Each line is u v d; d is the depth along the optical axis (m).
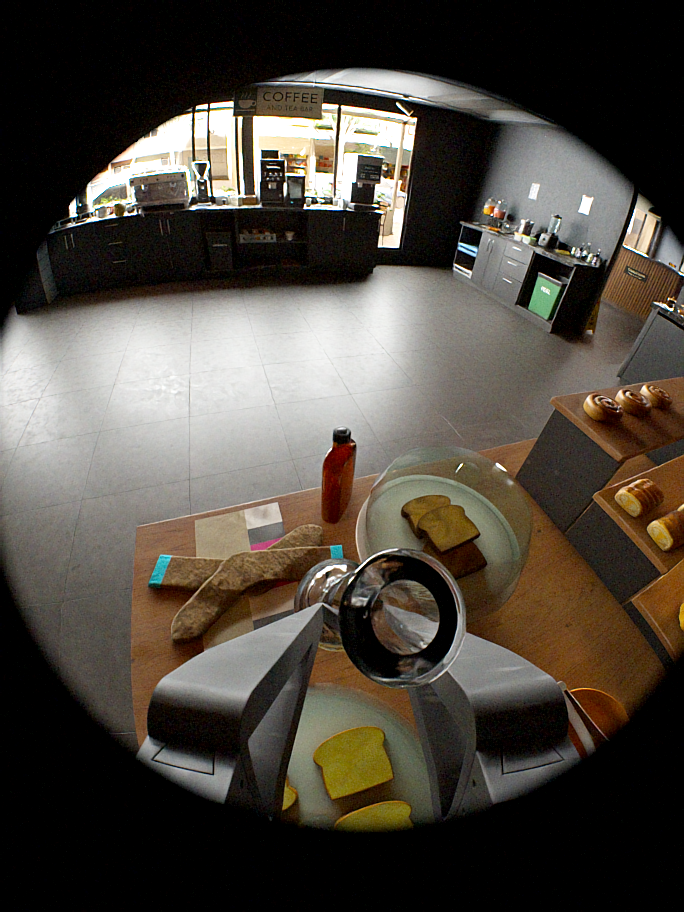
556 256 3.693
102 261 3.717
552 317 4.177
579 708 0.410
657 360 2.864
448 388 2.837
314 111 2.796
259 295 4.073
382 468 2.057
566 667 0.497
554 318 3.996
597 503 0.610
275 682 0.073
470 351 3.432
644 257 5.022
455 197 5.339
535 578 0.618
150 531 0.611
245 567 0.569
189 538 0.612
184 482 1.825
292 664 0.087
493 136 4.600
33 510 1.555
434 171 4.935
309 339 3.269
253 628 0.508
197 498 1.756
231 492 1.810
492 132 4.586
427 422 2.451
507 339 3.798
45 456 1.838
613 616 0.566
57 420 2.084
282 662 0.079
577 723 0.396
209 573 0.558
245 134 3.789
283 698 0.092
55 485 1.695
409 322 3.846
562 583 0.613
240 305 3.782
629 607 0.564
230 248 4.288
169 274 4.162
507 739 0.053
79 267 3.633
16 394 2.253
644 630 0.534
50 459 1.826
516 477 0.810
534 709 0.055
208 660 0.071
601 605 0.582
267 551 0.597
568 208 3.888
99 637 1.187
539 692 0.058
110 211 3.508
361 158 4.058
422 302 4.429
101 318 3.321
